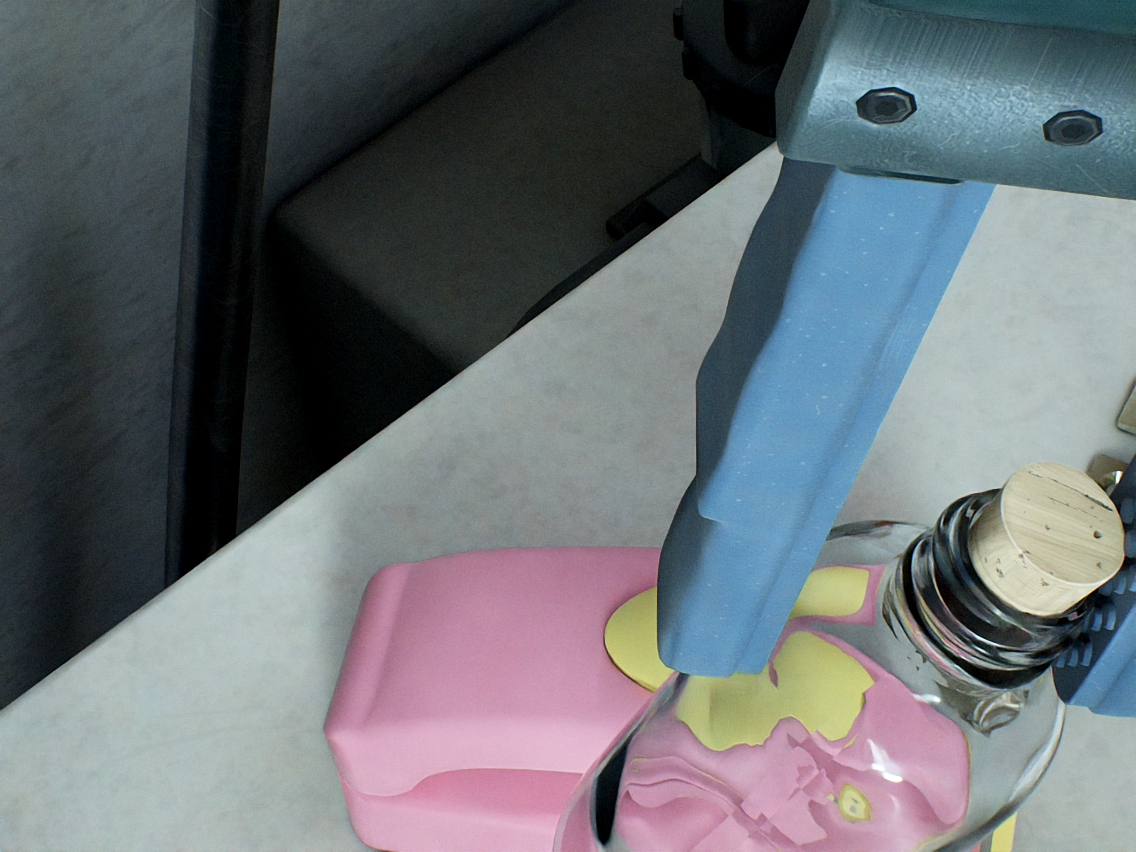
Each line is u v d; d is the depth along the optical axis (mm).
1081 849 545
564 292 973
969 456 596
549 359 618
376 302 1260
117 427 1315
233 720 573
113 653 584
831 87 255
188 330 1168
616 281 628
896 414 603
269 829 559
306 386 1390
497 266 1262
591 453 603
